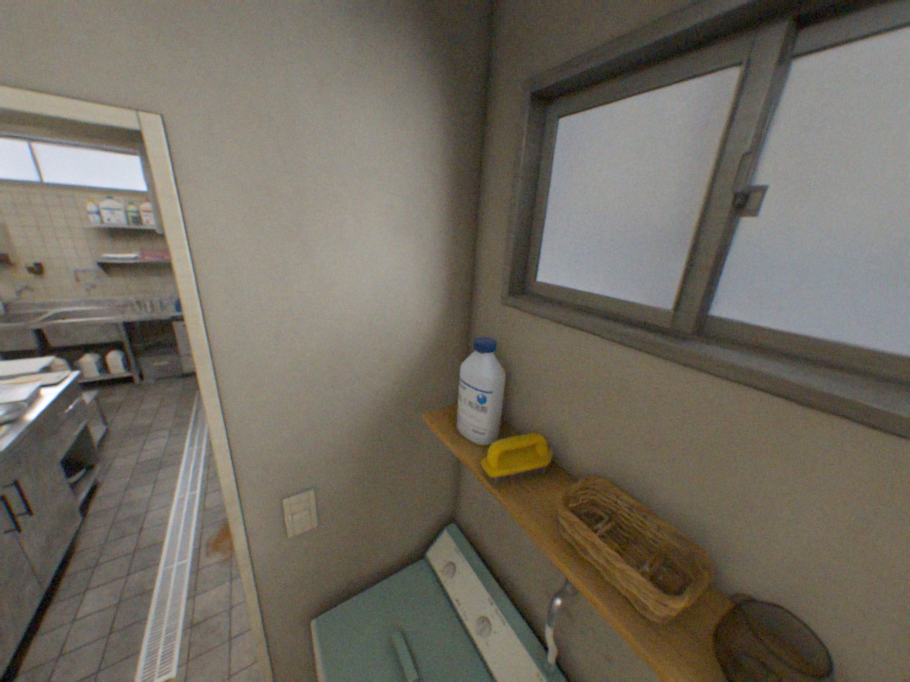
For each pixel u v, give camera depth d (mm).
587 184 617
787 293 432
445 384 939
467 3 663
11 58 403
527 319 726
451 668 792
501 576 951
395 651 817
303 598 894
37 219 3295
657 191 518
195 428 2990
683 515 501
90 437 2268
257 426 689
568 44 561
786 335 432
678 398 485
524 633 801
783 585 412
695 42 445
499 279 789
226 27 492
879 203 364
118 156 3504
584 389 623
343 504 871
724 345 470
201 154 518
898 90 346
